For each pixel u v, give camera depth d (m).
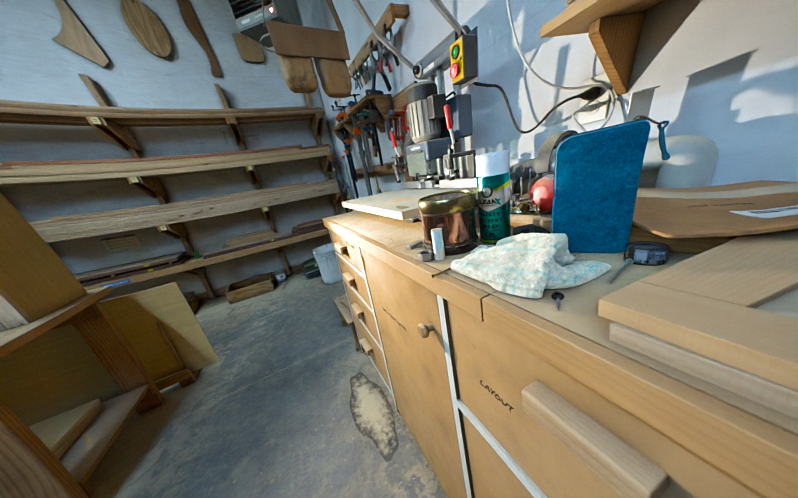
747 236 0.333
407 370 0.854
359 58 1.703
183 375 1.628
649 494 0.241
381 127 1.839
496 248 0.429
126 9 2.290
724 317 0.218
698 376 0.214
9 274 1.076
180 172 2.299
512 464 0.455
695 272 0.278
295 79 1.158
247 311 2.465
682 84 0.646
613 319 0.252
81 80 2.283
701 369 0.211
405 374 0.891
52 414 1.481
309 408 1.302
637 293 0.257
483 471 0.580
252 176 2.778
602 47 0.643
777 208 0.381
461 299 0.405
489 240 0.540
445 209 0.498
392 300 0.771
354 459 1.045
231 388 1.545
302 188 2.748
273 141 2.868
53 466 1.009
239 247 2.605
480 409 0.504
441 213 0.504
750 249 0.305
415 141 1.009
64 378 1.455
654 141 0.625
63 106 2.148
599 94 0.753
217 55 2.552
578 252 0.443
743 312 0.221
